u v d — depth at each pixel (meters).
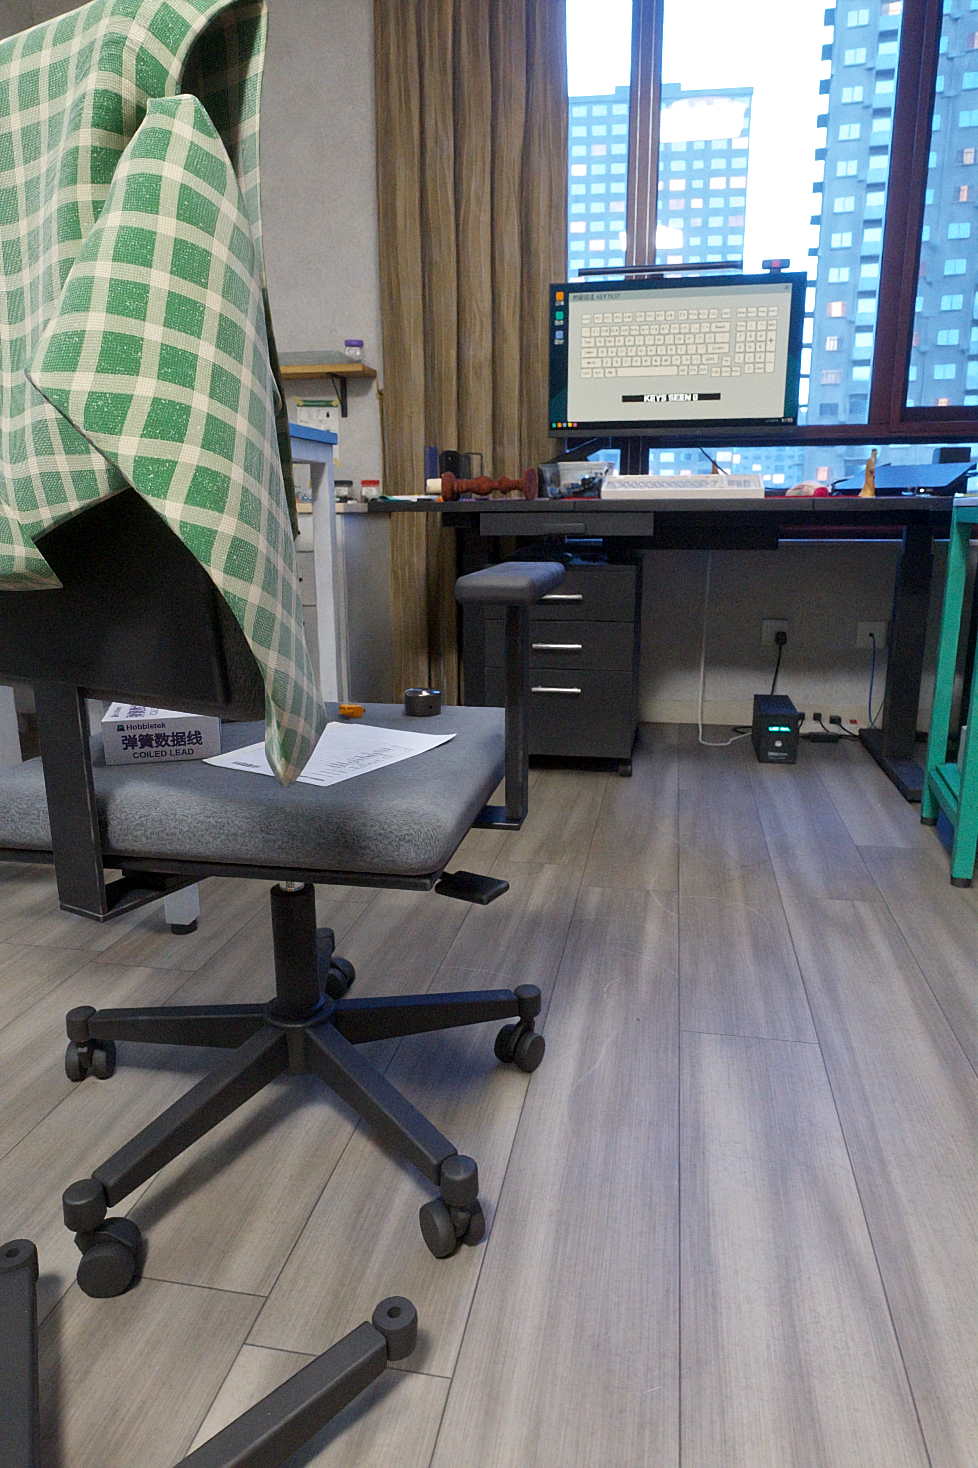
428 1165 0.927
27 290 0.623
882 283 2.926
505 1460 0.734
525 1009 1.236
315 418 3.272
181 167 0.522
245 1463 0.673
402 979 1.488
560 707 2.549
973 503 1.856
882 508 2.156
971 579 3.001
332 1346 0.754
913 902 1.771
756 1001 1.417
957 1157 1.074
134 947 1.602
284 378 3.222
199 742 0.951
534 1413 0.772
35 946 1.607
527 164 2.917
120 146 0.566
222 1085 1.008
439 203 2.955
